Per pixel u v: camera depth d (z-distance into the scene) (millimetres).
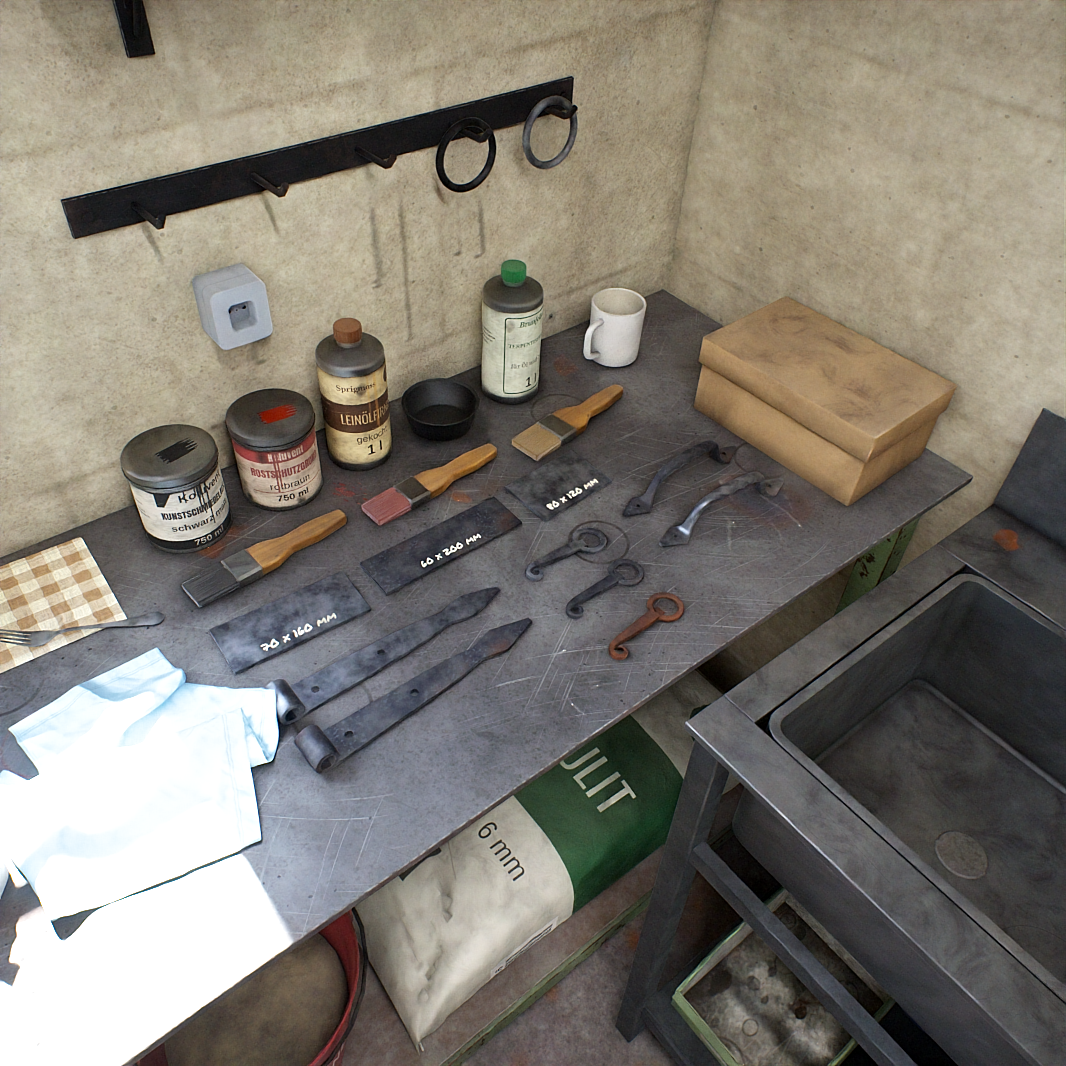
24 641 1024
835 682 1078
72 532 1153
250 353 1190
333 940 1378
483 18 1134
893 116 1213
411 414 1337
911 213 1246
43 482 1113
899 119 1209
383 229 1211
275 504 1186
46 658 1017
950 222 1210
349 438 1214
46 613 1060
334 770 933
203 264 1084
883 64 1197
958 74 1132
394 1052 1425
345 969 1364
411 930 1404
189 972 795
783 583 1141
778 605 1115
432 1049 1430
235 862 863
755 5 1306
